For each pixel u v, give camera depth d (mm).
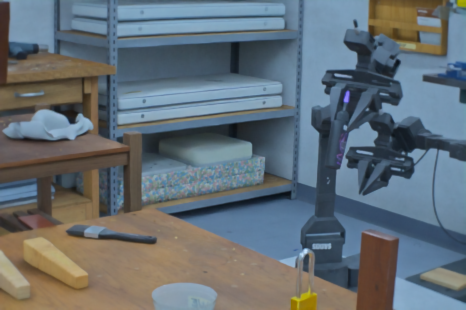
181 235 2031
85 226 2021
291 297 1677
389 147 1899
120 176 4598
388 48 1661
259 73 5347
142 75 5103
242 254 1913
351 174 4837
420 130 1877
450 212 4321
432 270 3835
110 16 4213
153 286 1715
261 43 5299
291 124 5175
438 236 4395
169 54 5192
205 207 4991
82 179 4817
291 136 5188
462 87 3459
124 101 4414
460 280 3715
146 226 2090
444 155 4311
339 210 4939
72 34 4536
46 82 4020
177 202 4710
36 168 2135
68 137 2326
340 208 4931
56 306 1598
